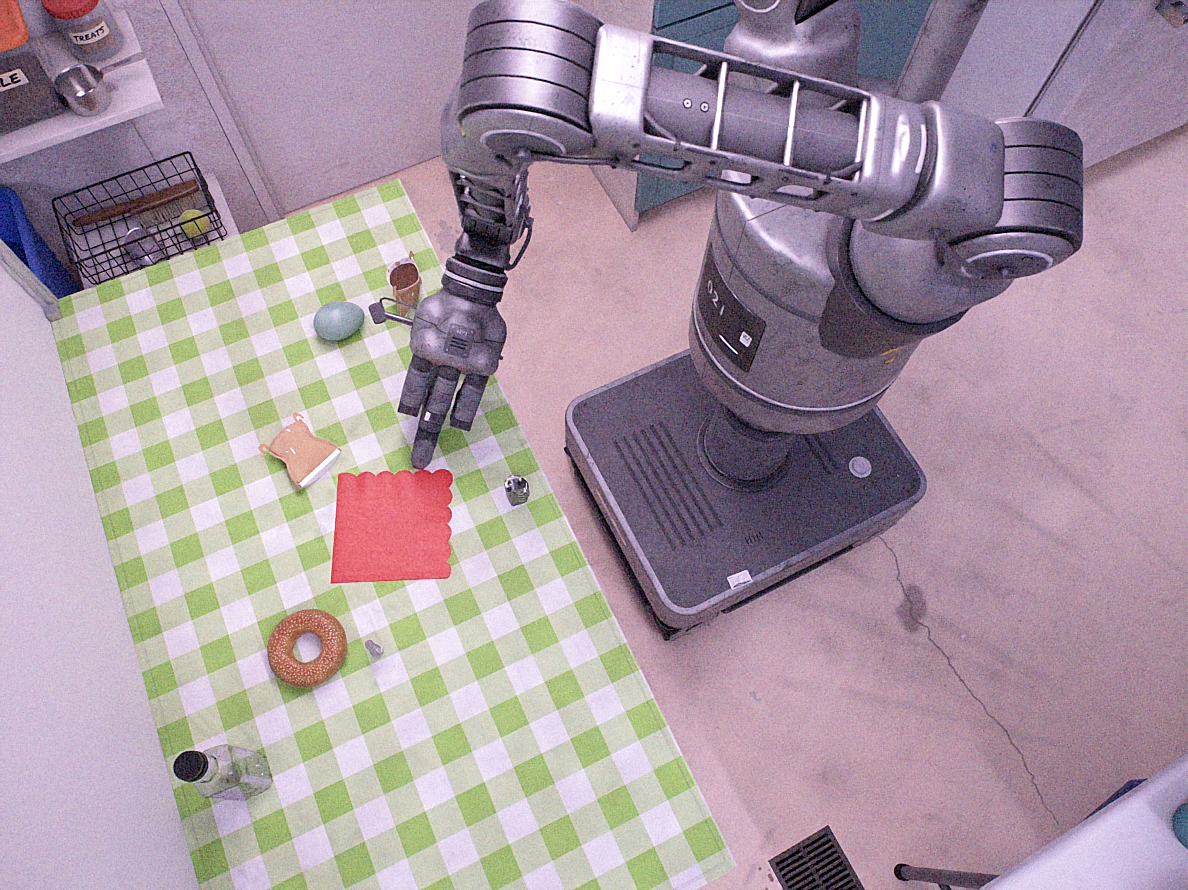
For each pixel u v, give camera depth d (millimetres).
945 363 2280
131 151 1951
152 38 1756
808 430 1368
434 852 1069
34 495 1059
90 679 1001
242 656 1163
